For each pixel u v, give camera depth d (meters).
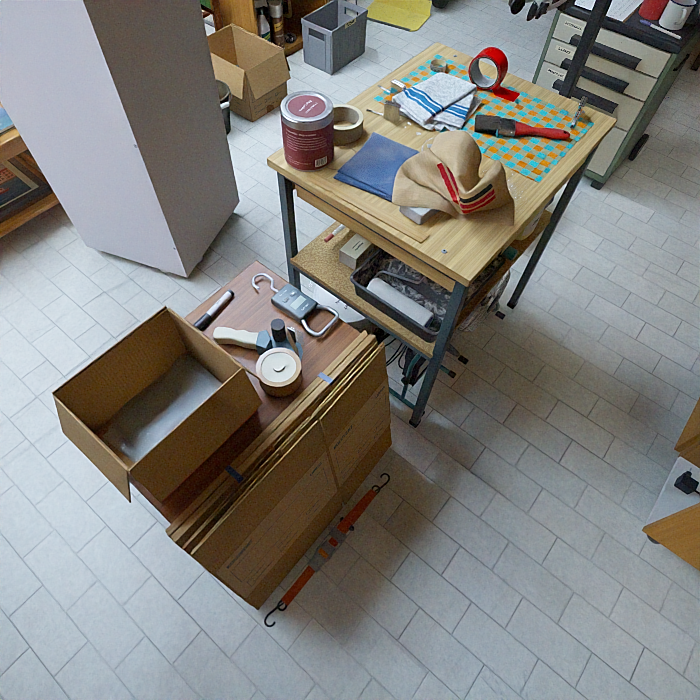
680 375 1.723
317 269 1.368
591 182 2.244
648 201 2.188
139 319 1.783
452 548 1.403
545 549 1.408
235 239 2.000
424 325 1.224
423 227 1.018
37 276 1.873
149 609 1.302
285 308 1.194
